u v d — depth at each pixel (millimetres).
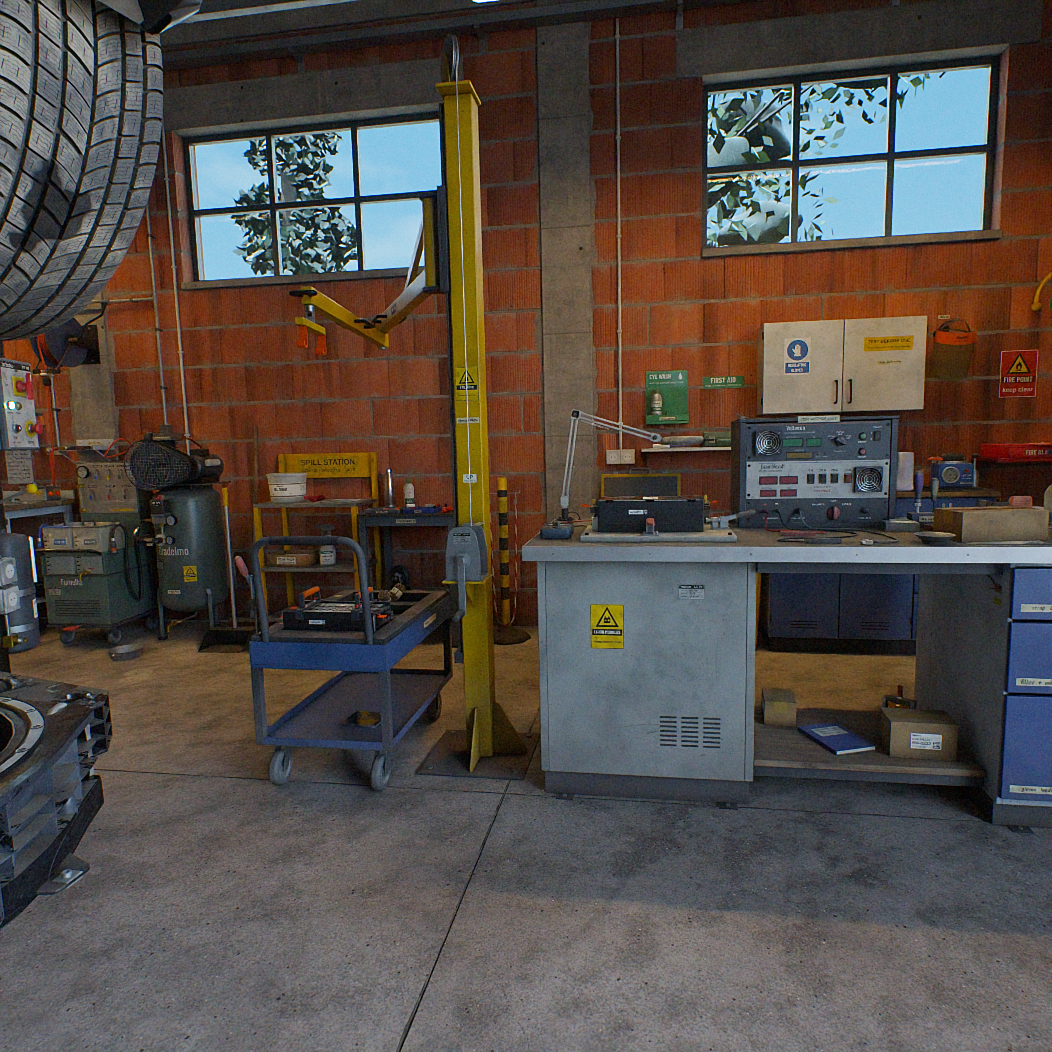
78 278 1125
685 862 2083
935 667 2658
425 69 4379
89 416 5021
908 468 3891
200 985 1650
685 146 4199
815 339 3995
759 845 2160
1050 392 4050
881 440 2532
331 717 2801
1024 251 3984
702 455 4401
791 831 2232
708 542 2290
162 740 3041
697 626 2334
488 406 4577
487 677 2737
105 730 1036
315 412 4769
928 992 1579
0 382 2428
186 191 4844
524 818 2346
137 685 3757
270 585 4978
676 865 2069
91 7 973
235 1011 1571
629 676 2391
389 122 4576
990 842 2148
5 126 915
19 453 5165
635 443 4457
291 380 4771
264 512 4919
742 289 4245
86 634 4824
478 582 2540
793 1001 1563
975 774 2260
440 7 4305
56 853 804
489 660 2740
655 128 4215
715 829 2254
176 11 970
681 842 2186
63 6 938
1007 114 3916
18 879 736
